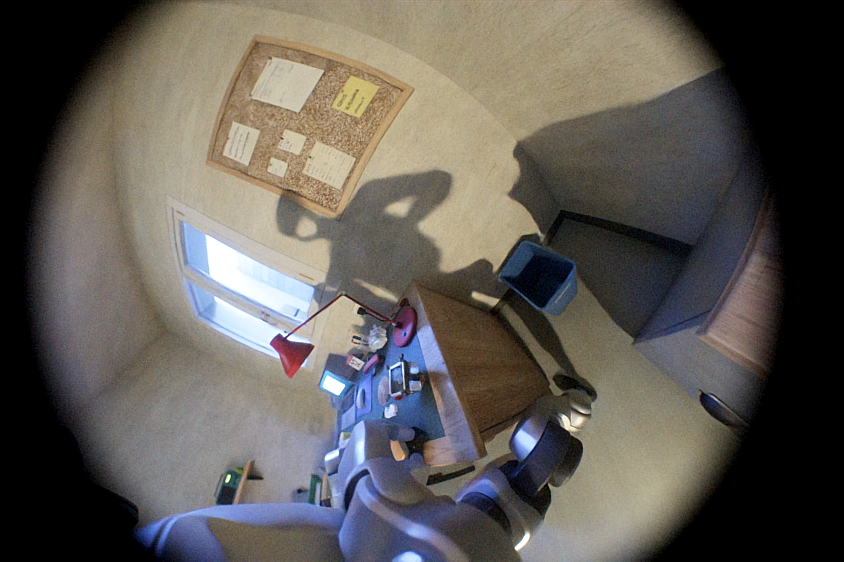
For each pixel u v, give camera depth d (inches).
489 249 27.59
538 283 29.24
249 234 19.06
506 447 16.58
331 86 11.54
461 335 19.66
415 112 15.45
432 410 10.63
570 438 3.46
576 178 15.00
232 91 7.37
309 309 28.28
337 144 15.91
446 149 18.53
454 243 25.92
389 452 3.39
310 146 15.24
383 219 22.35
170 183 9.54
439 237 25.01
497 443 18.50
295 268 23.50
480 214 24.03
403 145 17.68
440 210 22.90
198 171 11.32
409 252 25.49
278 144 13.92
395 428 6.18
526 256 26.57
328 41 7.67
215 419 19.18
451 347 16.19
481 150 18.89
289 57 7.53
